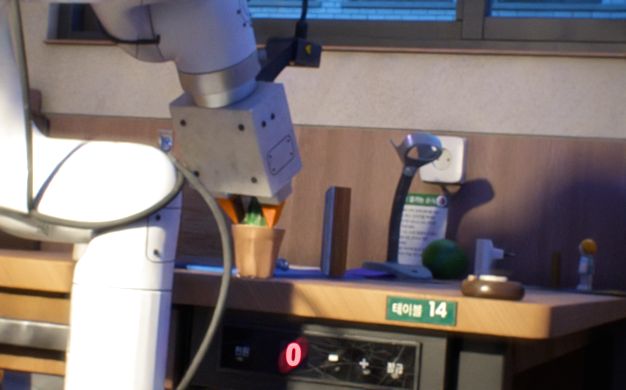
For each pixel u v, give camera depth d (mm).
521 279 2417
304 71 2589
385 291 1144
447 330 1144
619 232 2363
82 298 987
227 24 1125
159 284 993
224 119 1165
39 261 1262
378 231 2516
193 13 1117
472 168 2462
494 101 2456
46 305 1279
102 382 974
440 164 2462
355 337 1167
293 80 2595
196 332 1223
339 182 2549
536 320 1099
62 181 994
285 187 1200
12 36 2821
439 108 2491
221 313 862
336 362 1169
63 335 1241
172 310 1233
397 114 2518
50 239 1026
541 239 2410
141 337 982
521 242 2422
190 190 1507
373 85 2538
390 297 1140
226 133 1172
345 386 1171
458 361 1163
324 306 1162
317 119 2573
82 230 1000
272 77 1229
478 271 1863
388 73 2530
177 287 1211
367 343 1162
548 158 2415
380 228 2515
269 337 1193
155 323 991
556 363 2386
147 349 986
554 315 1112
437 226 2371
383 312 1143
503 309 1108
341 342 1170
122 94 2722
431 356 1146
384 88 2530
